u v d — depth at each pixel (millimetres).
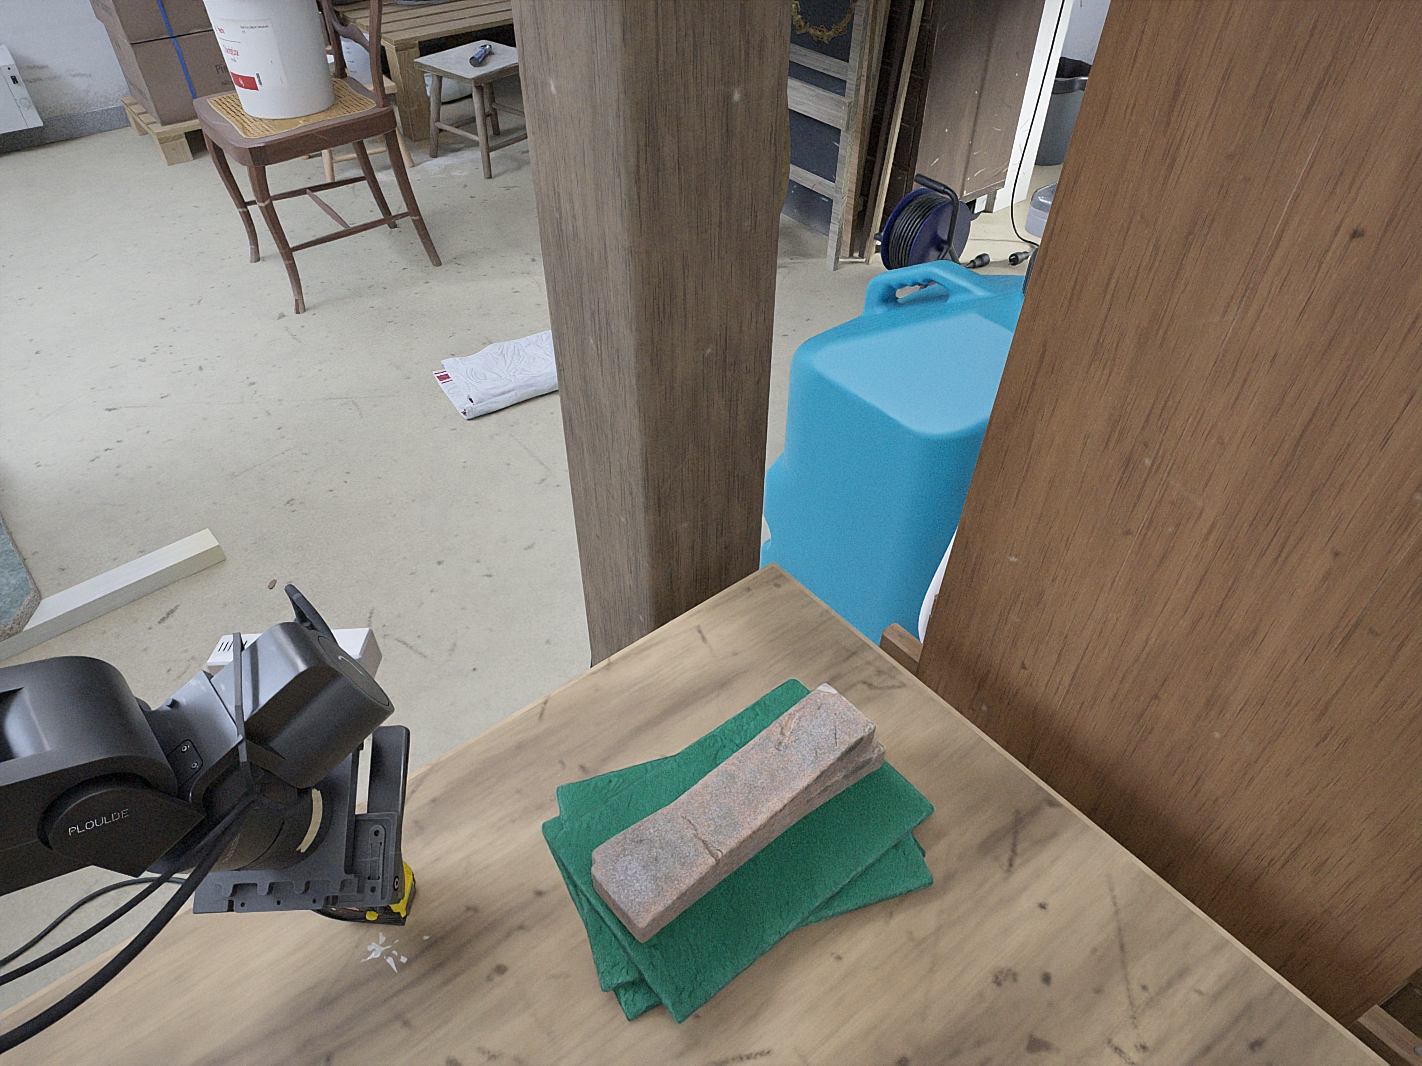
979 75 2611
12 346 2457
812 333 2522
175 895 376
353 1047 567
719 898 613
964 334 1299
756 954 587
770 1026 576
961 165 2777
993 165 2876
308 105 2405
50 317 2567
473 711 1605
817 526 1596
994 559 886
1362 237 555
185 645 1711
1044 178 3296
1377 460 594
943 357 1309
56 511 1979
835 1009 584
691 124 609
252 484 2047
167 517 1967
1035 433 794
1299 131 559
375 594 1807
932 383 1310
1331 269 574
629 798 667
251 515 1973
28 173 3291
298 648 431
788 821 623
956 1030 575
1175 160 621
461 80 3087
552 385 2287
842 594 1623
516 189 3207
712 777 604
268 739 429
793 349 2462
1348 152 544
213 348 2454
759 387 799
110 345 2462
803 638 807
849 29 2573
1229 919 828
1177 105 607
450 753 720
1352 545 625
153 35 3138
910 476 1355
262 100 2366
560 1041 570
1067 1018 581
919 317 1373
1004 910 631
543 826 668
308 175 3288
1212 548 706
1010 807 688
